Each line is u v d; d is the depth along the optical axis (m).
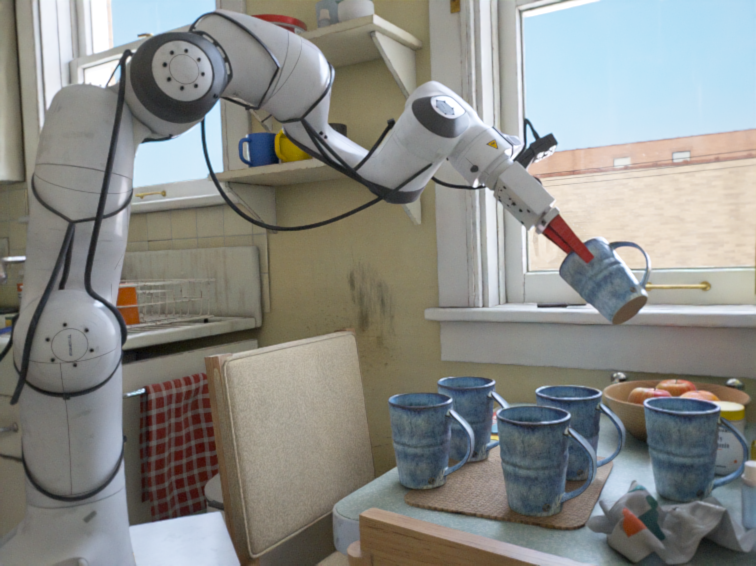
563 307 1.410
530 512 0.805
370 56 1.586
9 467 1.488
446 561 0.471
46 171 0.748
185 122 0.786
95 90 0.765
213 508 1.432
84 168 0.748
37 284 0.791
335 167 1.010
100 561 0.759
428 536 0.480
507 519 0.805
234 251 1.855
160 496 1.467
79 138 0.747
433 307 1.560
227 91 0.862
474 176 1.051
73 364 0.681
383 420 1.674
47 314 0.680
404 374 1.633
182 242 2.010
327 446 1.325
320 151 0.941
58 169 0.744
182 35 0.755
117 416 0.789
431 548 0.479
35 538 0.746
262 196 1.757
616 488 0.902
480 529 0.786
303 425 1.275
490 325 1.487
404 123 0.992
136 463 1.489
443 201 1.528
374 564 0.514
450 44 1.496
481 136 1.040
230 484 1.124
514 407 0.871
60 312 0.683
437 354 1.582
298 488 1.231
